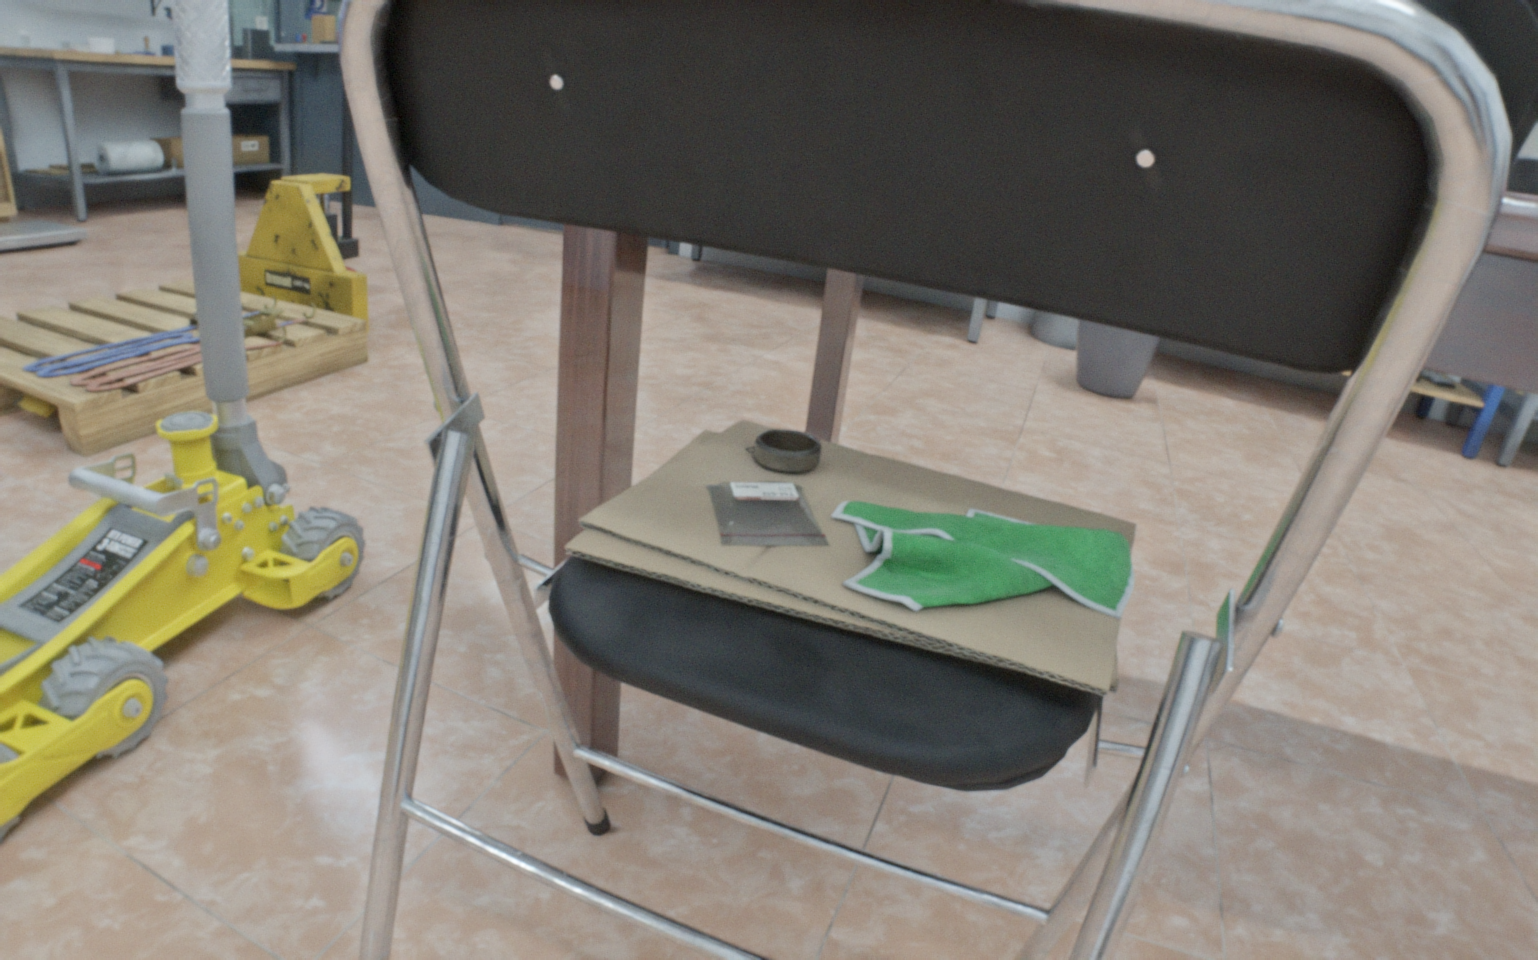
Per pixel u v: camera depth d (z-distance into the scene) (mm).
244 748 914
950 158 314
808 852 893
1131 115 277
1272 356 308
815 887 849
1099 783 1030
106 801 806
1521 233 416
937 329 3259
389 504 1505
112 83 4220
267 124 4838
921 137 313
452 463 475
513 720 1034
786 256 376
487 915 768
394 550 1364
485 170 404
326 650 1104
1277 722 1169
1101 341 2611
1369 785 1046
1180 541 1729
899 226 341
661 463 1810
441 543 479
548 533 1481
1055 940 643
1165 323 319
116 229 3630
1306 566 336
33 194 3999
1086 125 285
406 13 363
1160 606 1466
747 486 641
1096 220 306
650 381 2298
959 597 534
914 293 3736
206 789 848
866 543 603
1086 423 2399
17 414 1656
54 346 1746
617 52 338
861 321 3227
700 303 3204
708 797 730
